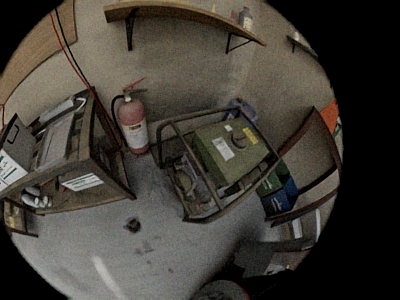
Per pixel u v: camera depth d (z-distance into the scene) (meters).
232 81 0.748
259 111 0.777
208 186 0.343
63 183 0.495
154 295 0.287
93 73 0.399
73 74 0.343
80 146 0.277
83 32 0.200
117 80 0.491
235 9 0.180
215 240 0.578
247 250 0.333
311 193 0.270
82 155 0.260
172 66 0.534
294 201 0.398
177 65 0.536
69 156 0.253
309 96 0.220
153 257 0.522
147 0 0.099
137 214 0.707
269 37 0.259
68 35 0.162
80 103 0.406
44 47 0.119
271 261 0.126
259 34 0.320
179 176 0.628
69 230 0.543
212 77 0.672
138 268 0.457
